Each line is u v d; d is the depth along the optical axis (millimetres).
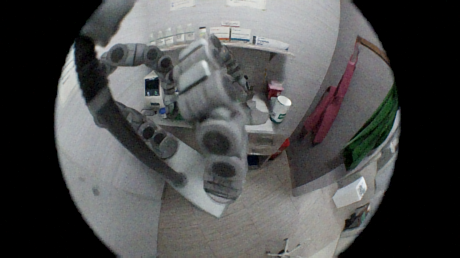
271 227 809
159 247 467
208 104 180
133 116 314
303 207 920
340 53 434
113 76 377
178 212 918
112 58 146
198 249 591
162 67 346
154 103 761
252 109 764
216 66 183
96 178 218
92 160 226
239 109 257
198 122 205
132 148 183
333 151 621
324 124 698
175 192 1093
